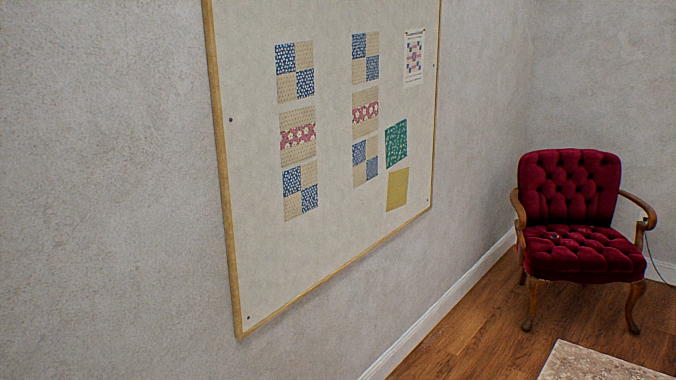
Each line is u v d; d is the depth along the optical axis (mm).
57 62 1044
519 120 3371
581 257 2670
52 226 1101
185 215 1375
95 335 1234
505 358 2627
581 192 2994
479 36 2622
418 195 2389
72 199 1124
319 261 1868
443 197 2663
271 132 1541
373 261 2220
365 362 2345
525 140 3520
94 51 1098
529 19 3146
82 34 1072
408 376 2519
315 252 1838
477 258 3256
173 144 1301
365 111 1907
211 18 1285
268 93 1500
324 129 1739
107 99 1142
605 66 3108
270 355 1783
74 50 1065
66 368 1191
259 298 1647
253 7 1392
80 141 1113
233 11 1342
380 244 2239
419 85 2192
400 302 2508
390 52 1966
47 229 1094
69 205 1121
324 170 1784
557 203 3002
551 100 3346
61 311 1155
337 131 1799
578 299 3099
